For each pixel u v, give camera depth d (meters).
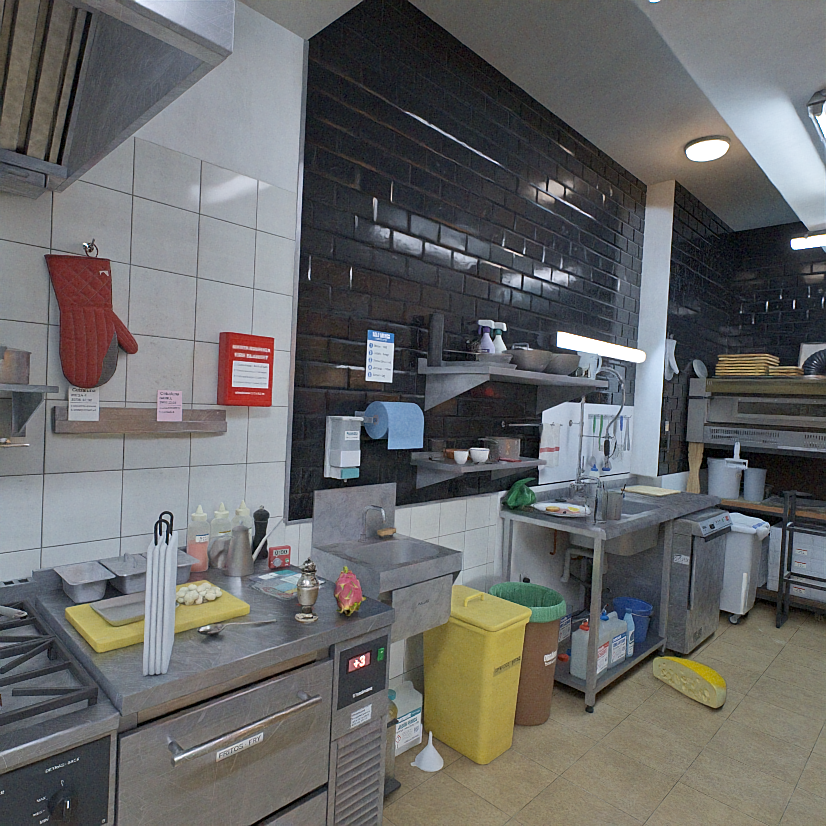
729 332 5.178
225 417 1.877
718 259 4.870
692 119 3.231
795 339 4.819
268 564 1.818
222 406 1.880
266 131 1.942
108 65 1.193
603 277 3.788
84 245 1.556
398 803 2.035
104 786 1.020
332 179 2.156
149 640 1.102
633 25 2.467
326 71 2.107
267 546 2.033
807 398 3.953
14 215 1.445
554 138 3.258
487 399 2.935
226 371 1.817
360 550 2.206
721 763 2.360
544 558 3.430
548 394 3.216
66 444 1.557
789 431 3.986
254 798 1.245
